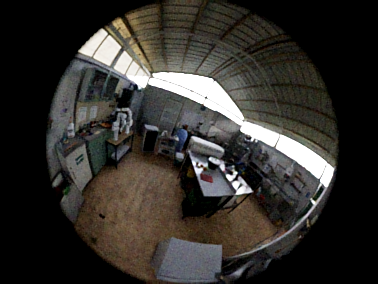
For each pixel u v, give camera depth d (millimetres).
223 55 1658
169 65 2687
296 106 1113
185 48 1524
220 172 1685
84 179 552
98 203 586
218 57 1844
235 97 4111
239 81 2742
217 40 929
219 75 3356
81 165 520
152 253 389
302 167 1222
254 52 935
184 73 3345
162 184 1868
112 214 632
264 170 2631
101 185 906
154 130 2585
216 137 4999
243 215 1595
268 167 2560
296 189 1150
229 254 515
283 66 635
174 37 975
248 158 4053
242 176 3017
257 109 3397
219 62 2167
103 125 1255
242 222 1352
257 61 1195
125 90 1825
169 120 4194
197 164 1611
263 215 1575
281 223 916
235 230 1117
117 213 712
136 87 1964
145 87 3214
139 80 2386
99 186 854
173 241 356
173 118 4197
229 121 4833
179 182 2184
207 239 886
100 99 817
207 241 842
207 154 2247
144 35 586
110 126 1322
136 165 1990
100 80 608
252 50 929
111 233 329
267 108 2662
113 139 1369
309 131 973
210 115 4482
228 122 4845
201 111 4310
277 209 1526
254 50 889
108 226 397
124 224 624
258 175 2763
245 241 771
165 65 2566
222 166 2031
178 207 1454
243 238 867
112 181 1168
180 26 574
